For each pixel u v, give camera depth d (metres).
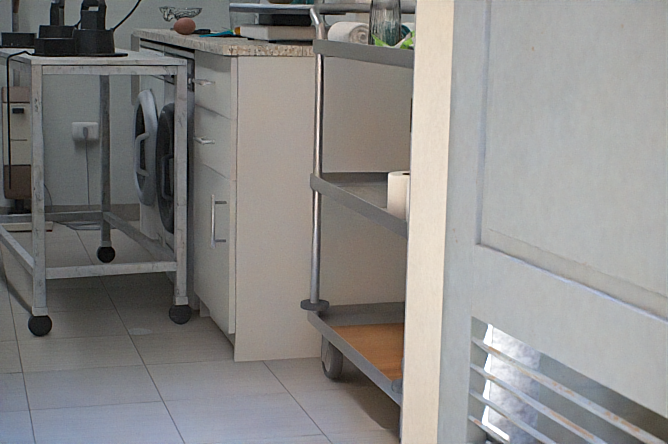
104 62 3.714
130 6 5.650
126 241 5.305
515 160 1.905
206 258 3.830
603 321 1.686
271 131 3.474
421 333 2.499
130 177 5.783
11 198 5.476
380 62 2.776
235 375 3.430
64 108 5.644
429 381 2.463
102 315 4.049
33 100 3.649
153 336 3.809
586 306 1.724
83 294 4.331
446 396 2.156
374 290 3.644
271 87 3.453
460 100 2.061
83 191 5.732
